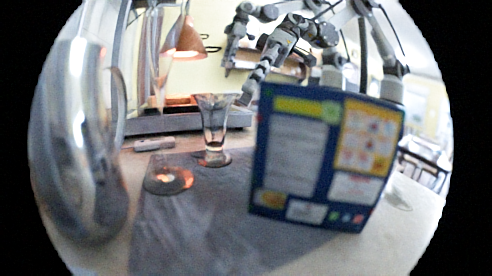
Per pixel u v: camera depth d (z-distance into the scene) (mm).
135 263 84
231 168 258
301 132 118
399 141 84
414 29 941
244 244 123
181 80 2037
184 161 270
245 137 420
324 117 108
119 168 126
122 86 162
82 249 71
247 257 110
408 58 2014
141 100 1718
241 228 142
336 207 122
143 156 277
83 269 52
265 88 119
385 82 477
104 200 93
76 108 68
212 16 1827
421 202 130
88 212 76
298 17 295
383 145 92
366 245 102
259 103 124
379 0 903
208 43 1978
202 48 425
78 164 72
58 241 60
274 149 130
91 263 64
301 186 130
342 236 122
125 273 72
